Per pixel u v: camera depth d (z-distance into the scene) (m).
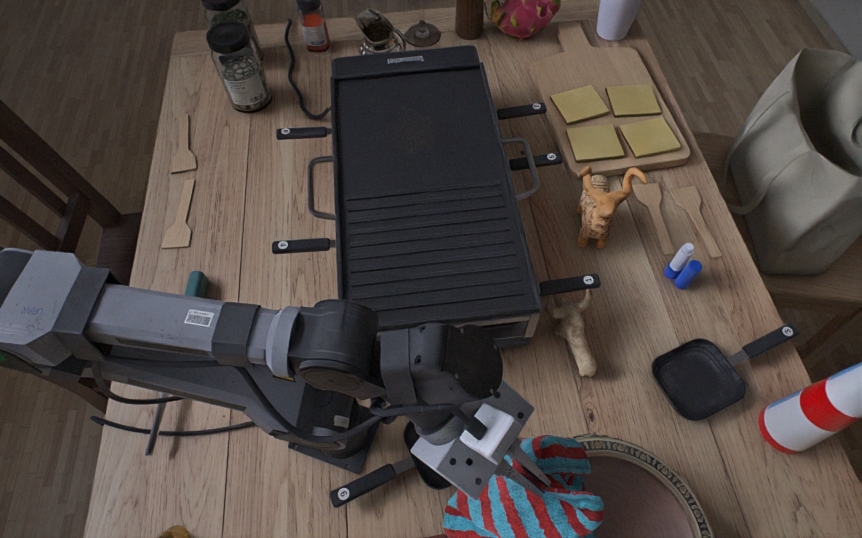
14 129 0.968
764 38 2.168
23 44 2.247
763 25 2.208
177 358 0.528
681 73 2.079
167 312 0.435
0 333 0.420
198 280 0.781
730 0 2.292
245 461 0.683
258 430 0.702
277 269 0.821
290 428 0.463
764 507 0.643
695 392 0.711
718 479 0.660
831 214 0.946
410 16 1.114
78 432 1.447
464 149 0.782
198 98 1.008
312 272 0.817
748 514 0.640
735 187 1.235
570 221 0.853
